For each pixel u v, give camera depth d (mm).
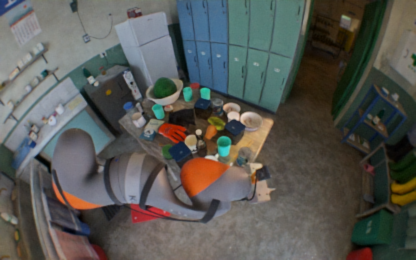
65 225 666
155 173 287
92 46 1408
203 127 940
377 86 836
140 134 959
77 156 255
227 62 1809
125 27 1356
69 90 1407
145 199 268
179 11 1570
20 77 706
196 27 1644
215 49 1751
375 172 985
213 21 1446
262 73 1553
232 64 1769
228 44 1603
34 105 1018
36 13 496
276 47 1244
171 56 1989
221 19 1370
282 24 1027
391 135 764
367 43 766
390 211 457
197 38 1777
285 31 1060
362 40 919
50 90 1165
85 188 249
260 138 834
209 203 296
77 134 274
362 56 928
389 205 434
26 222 451
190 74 2434
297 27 953
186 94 1079
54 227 573
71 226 724
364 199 853
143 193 267
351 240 691
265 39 1257
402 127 602
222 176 328
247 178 367
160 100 1056
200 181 313
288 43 1129
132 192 266
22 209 494
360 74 1045
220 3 1215
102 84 1427
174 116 995
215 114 988
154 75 1914
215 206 291
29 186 786
